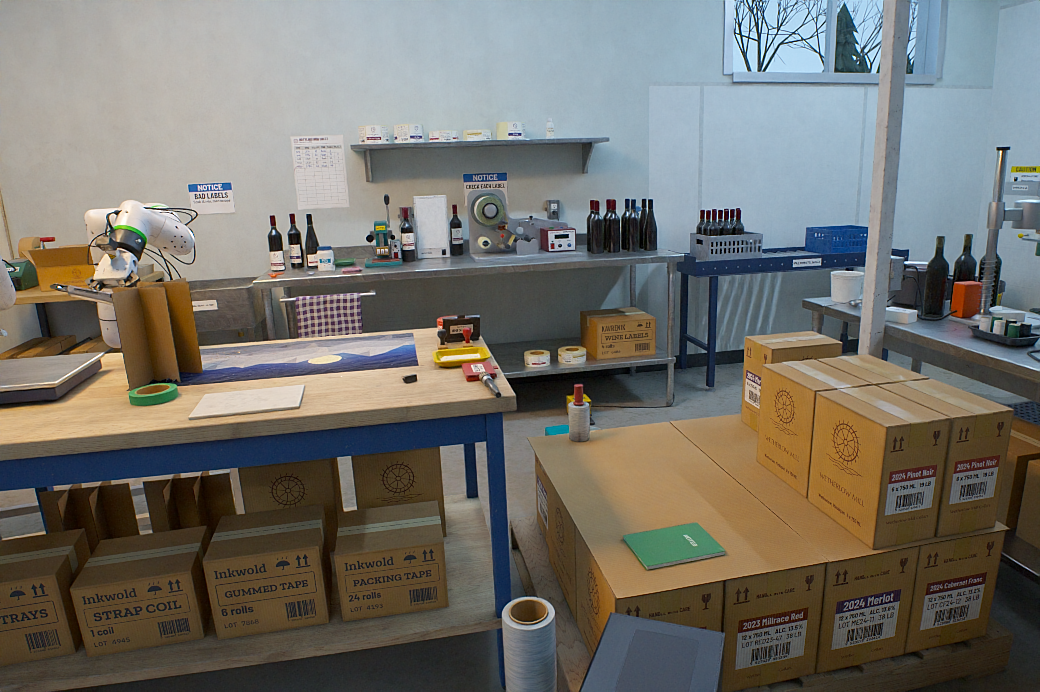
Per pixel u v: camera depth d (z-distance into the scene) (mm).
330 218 4013
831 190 4626
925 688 1744
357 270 3462
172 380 1753
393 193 4051
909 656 1720
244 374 1819
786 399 1928
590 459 2190
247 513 1865
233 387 1708
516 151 4138
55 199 3685
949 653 1718
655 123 4268
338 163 3946
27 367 1756
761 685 1629
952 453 1585
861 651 1667
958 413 1585
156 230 2036
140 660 1612
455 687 1831
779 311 4768
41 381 1618
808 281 4758
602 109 4181
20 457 1384
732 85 4308
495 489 1655
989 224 2229
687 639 1283
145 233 1999
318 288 4095
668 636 1294
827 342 2270
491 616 1754
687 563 1587
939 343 2153
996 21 4575
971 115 4709
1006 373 2090
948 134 4707
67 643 1625
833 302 2796
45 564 1624
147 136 3706
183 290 1789
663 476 2046
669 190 4392
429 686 1837
